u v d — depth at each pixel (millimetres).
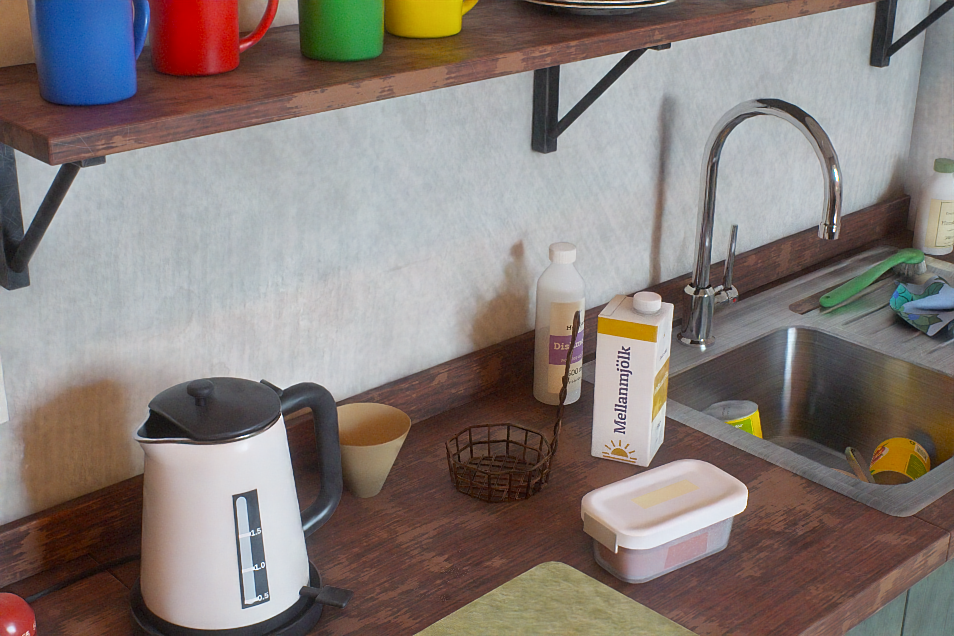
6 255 1231
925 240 2242
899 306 2036
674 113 1865
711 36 1871
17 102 1083
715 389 1878
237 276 1443
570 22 1420
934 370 1829
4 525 1331
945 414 1828
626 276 1899
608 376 1551
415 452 1603
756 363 1932
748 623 1300
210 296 1427
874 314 2017
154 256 1366
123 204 1324
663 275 1957
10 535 1326
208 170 1379
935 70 2258
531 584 1351
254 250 1448
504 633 1277
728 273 1905
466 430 1570
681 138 1892
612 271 1874
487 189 1661
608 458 1591
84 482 1387
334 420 1318
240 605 1223
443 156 1595
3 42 1196
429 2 1314
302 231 1485
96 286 1331
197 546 1202
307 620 1268
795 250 2144
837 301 2036
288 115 1128
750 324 1960
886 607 1452
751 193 2047
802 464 1581
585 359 1850
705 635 1281
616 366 1543
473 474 1550
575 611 1310
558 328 1677
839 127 2160
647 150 1849
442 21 1326
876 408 1905
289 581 1253
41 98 1096
